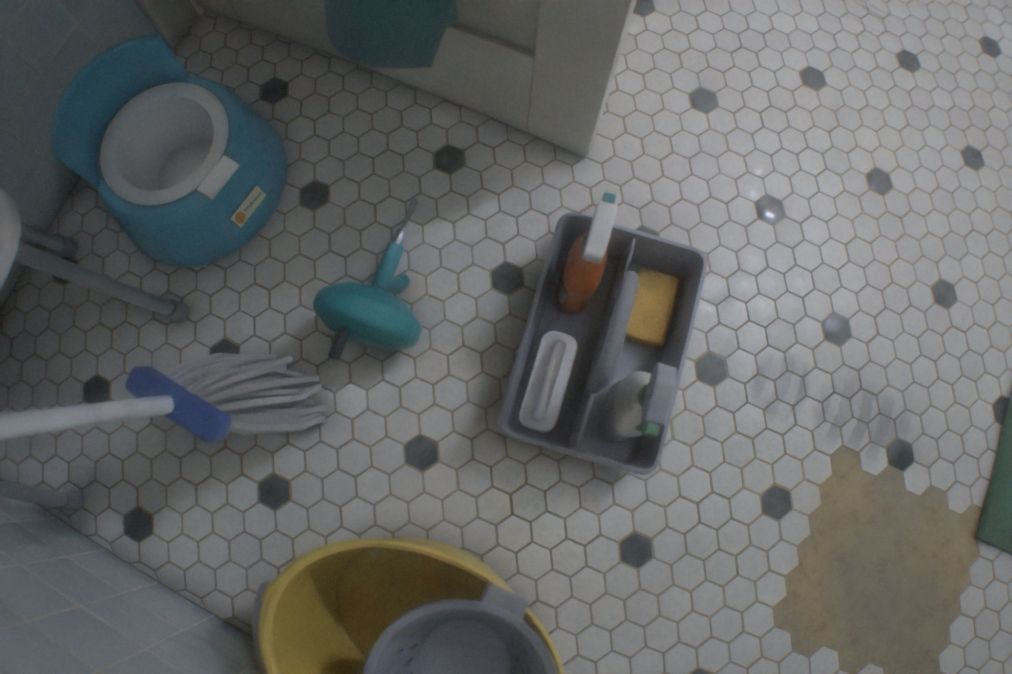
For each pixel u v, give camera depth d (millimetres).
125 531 981
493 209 1112
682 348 949
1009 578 957
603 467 1010
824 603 956
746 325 1065
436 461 1013
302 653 779
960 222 1113
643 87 1172
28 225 958
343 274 1085
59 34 937
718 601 959
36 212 1061
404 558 973
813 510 992
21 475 1000
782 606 956
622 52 1191
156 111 1006
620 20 762
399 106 1161
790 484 1002
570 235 1057
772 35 1206
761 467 1009
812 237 1103
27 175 1006
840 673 927
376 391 1039
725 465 1010
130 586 889
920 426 1022
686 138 1147
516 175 1128
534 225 1105
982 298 1077
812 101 1170
